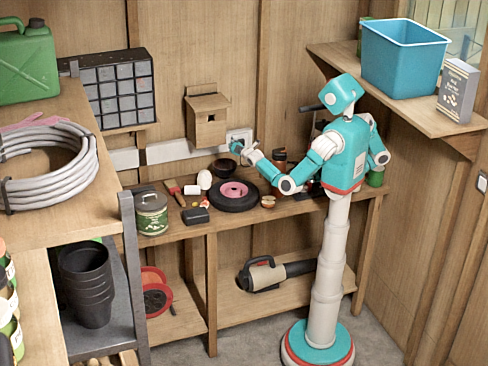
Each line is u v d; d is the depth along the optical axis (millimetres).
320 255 2713
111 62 2345
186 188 2773
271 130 3056
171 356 3101
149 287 2884
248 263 3103
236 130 2957
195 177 2933
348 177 2369
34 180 1260
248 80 2848
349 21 2877
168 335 2939
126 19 2463
